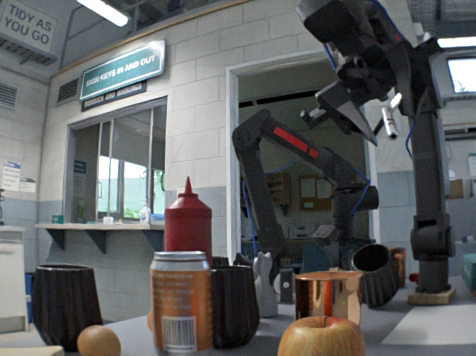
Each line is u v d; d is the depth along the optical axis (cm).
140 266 264.6
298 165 561.7
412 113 27.0
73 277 36.0
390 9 202.5
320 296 40.5
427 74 31.1
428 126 58.3
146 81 284.5
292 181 563.0
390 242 189.6
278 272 516.1
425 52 30.3
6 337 221.0
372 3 41.2
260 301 58.5
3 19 293.3
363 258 61.4
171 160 262.9
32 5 330.4
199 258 36.6
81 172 397.7
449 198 303.0
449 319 42.5
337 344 24.3
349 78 35.7
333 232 82.0
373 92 33.8
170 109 269.7
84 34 412.5
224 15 259.7
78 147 395.3
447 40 352.3
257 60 241.6
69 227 269.0
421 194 58.2
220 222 238.8
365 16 38.2
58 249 313.5
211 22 264.3
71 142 331.8
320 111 37.6
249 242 530.9
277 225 85.7
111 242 281.0
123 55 297.0
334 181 86.5
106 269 280.7
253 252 527.7
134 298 264.2
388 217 192.0
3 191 273.4
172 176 260.7
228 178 240.2
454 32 453.7
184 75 268.2
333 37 34.4
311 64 339.0
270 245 84.1
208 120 252.9
